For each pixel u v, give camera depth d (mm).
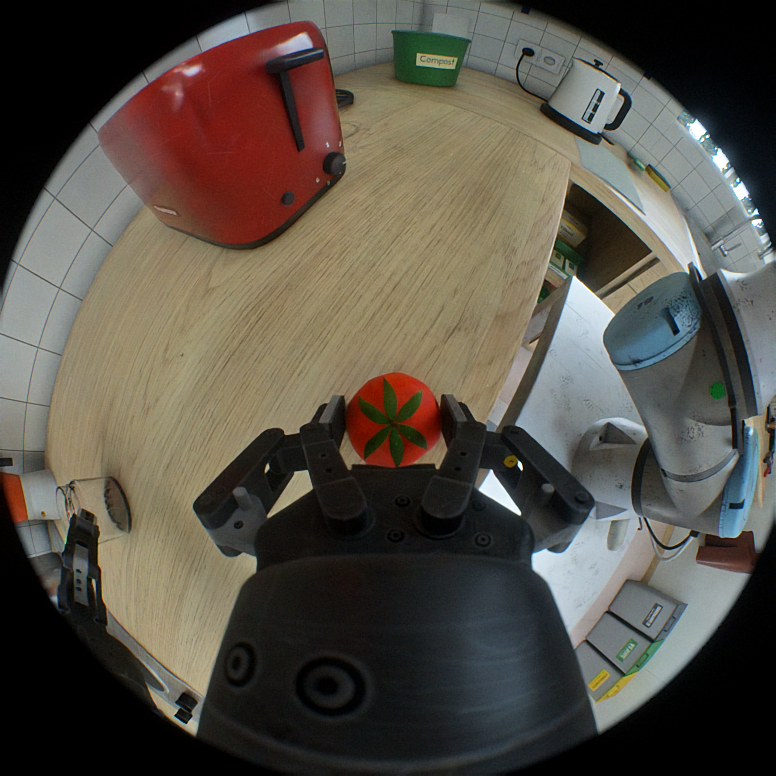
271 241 199
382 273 196
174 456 167
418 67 234
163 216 163
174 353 180
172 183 97
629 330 103
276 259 196
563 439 244
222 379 179
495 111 271
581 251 676
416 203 211
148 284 190
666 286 88
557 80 255
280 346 185
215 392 177
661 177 283
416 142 232
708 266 348
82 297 182
